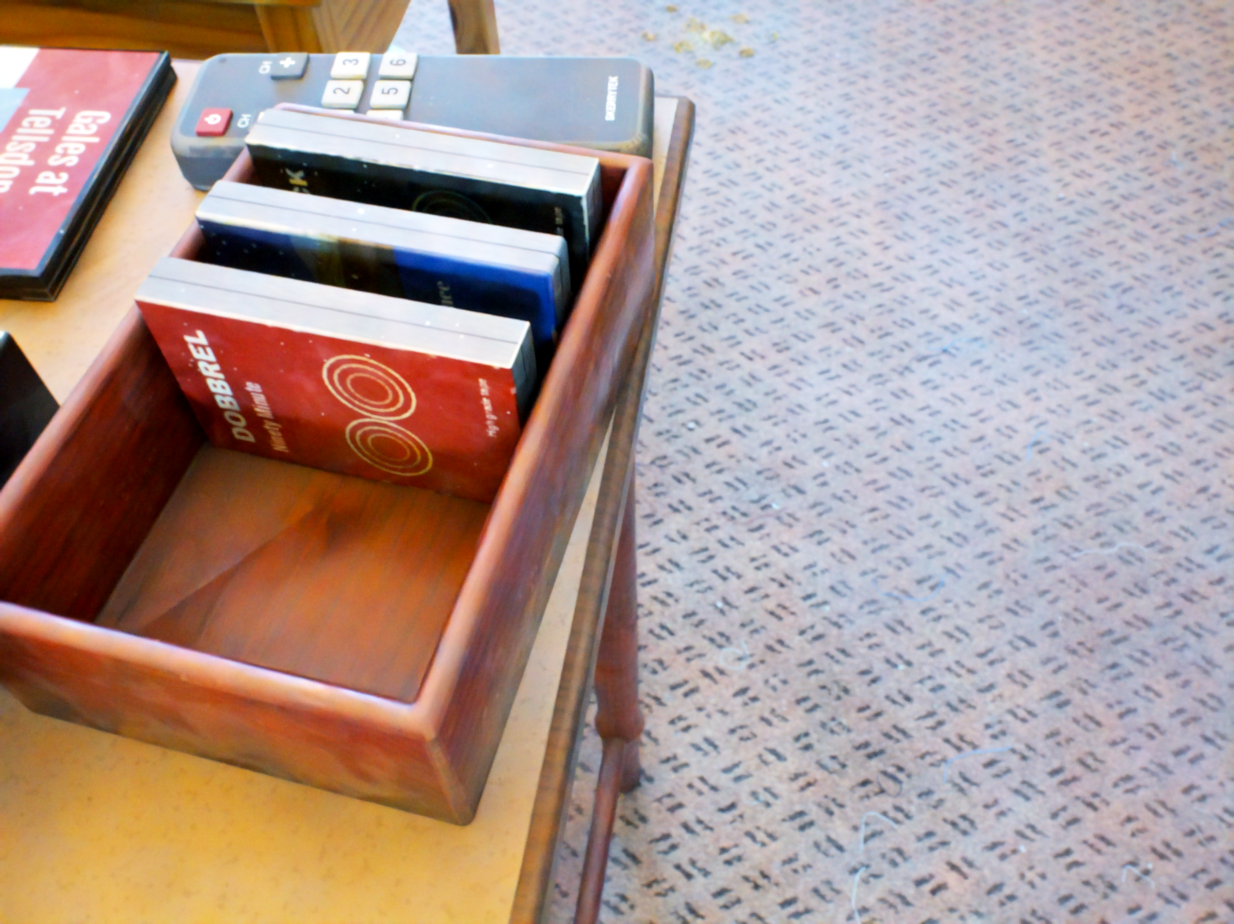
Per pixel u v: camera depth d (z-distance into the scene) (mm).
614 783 888
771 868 983
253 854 294
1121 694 1069
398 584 334
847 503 1206
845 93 1626
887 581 1149
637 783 1020
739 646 1110
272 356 316
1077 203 1474
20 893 290
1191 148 1532
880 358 1326
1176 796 1009
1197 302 1364
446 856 292
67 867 293
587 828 1008
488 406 308
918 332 1349
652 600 1143
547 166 339
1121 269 1401
